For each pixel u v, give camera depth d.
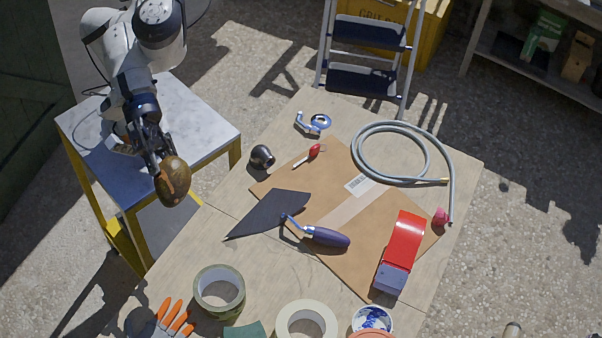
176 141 1.345
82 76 2.708
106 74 2.731
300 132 1.368
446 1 2.643
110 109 0.905
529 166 2.528
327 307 0.988
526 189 2.418
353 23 2.372
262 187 1.230
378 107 2.713
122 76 0.890
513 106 2.845
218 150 1.354
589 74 2.795
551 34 2.722
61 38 2.950
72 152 1.473
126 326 0.952
